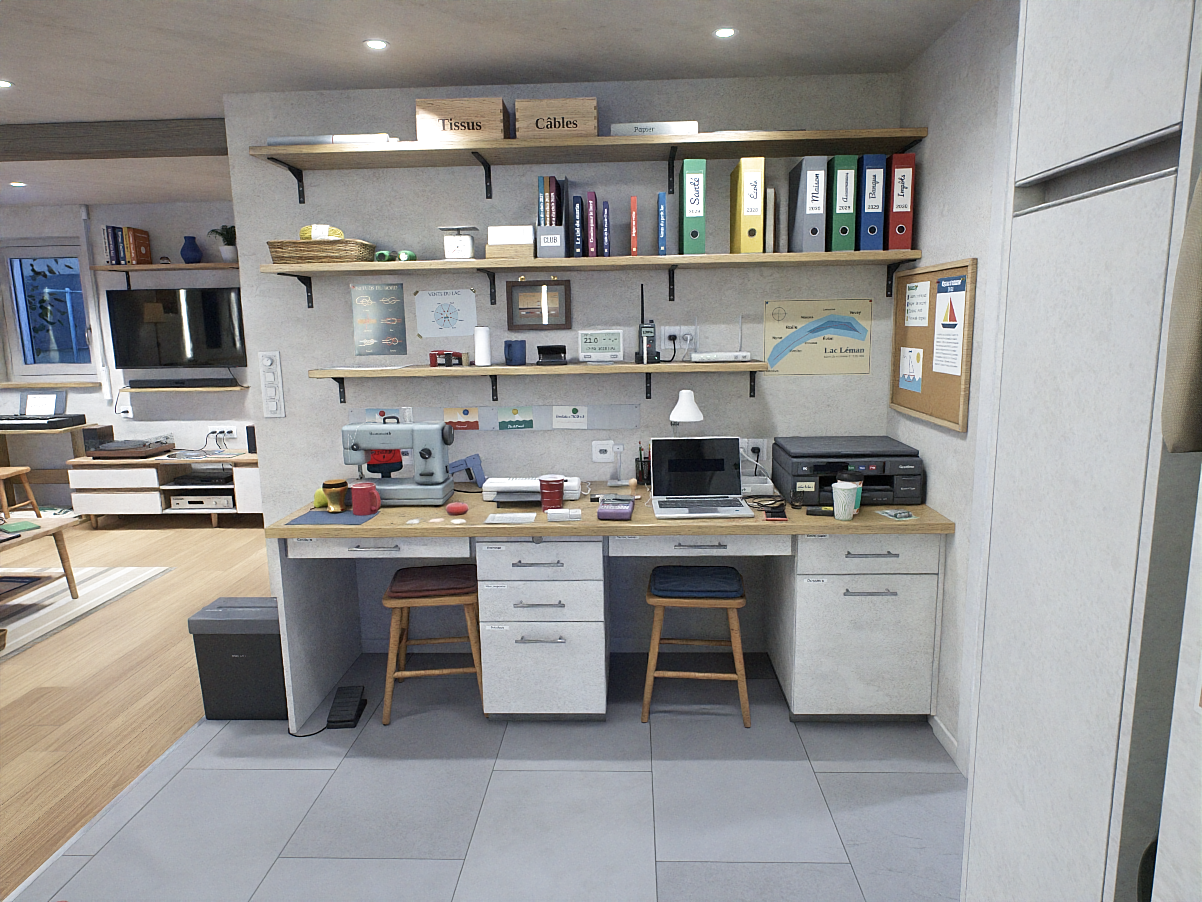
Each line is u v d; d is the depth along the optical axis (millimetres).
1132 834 873
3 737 2575
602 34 2326
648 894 1817
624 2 2095
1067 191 1043
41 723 2662
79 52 2395
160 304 5317
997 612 1164
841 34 2363
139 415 5540
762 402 2960
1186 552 816
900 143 2608
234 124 2859
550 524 2389
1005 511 1135
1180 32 762
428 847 1995
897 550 2404
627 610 3124
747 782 2248
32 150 3216
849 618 2448
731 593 2510
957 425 2258
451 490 2772
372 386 3007
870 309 2884
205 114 3116
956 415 2278
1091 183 988
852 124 2777
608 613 2858
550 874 1889
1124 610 861
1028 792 1078
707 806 2141
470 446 3033
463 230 2786
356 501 2533
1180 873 545
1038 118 1030
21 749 2499
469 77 2709
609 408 2980
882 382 2929
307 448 3060
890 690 2484
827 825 2052
